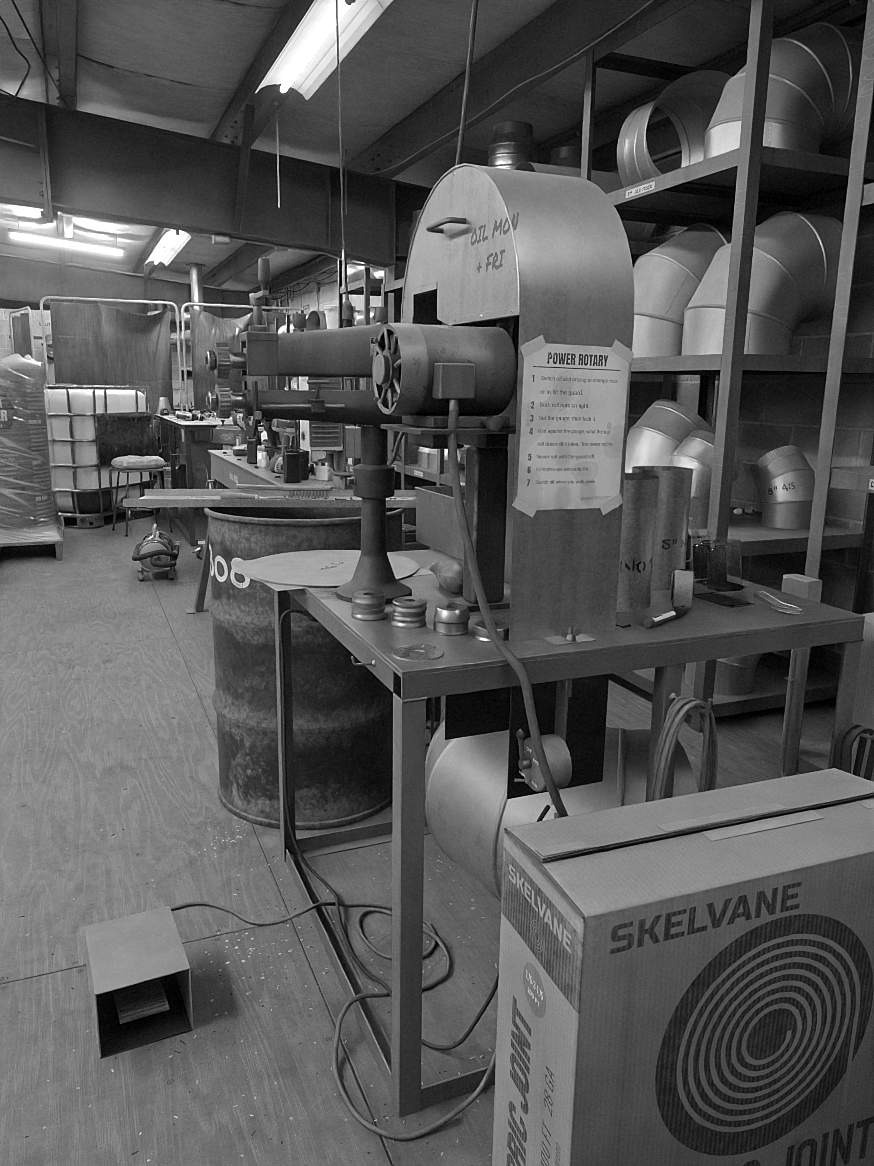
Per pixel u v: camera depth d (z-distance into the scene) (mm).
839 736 1650
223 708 2427
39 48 4608
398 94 4591
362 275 6535
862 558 3247
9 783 2649
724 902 1067
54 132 5066
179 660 3847
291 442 3314
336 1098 1496
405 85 4464
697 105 3530
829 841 1164
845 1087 1229
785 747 2687
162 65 4512
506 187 1370
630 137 3470
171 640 4144
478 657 1356
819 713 3317
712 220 3841
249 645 2314
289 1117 1455
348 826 2419
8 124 4971
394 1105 1476
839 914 1145
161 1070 1551
